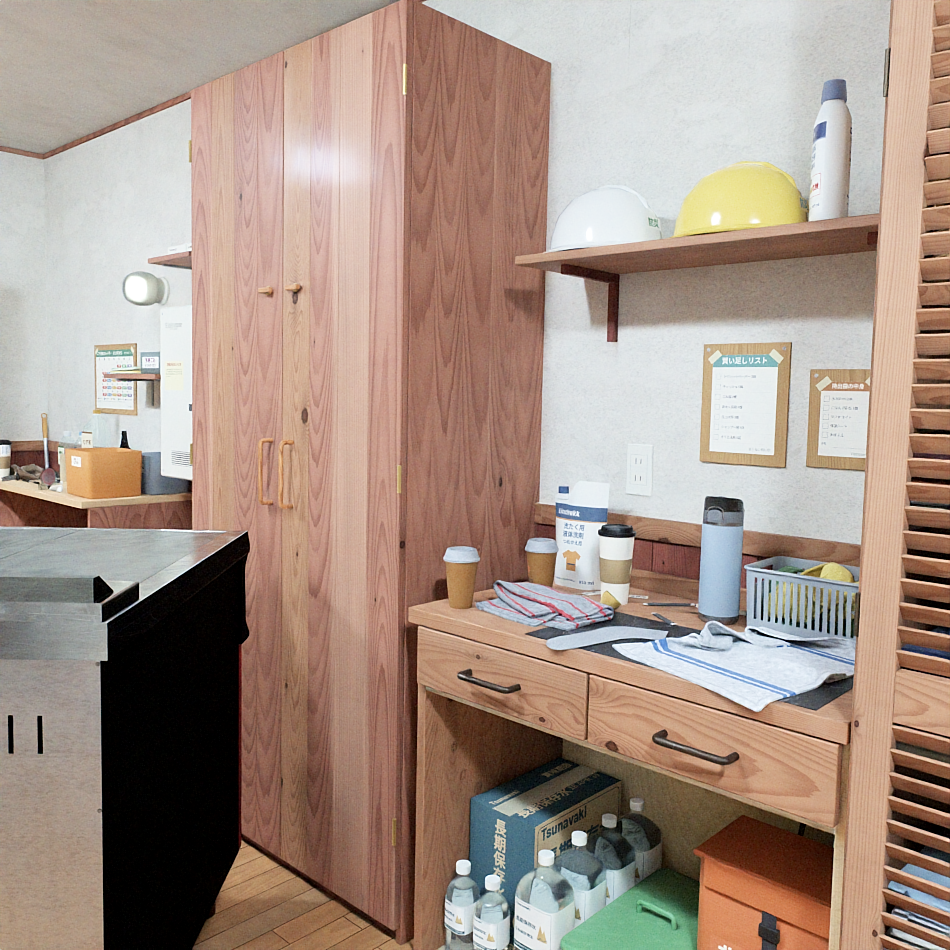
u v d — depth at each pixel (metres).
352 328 2.026
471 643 1.736
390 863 2.012
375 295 1.966
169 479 3.390
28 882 1.358
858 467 1.734
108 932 1.356
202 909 1.871
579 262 1.927
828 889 1.488
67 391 4.289
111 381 3.943
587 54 2.138
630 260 1.883
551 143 2.223
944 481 1.194
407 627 1.981
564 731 1.585
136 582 1.445
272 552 2.284
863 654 1.196
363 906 2.086
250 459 2.337
